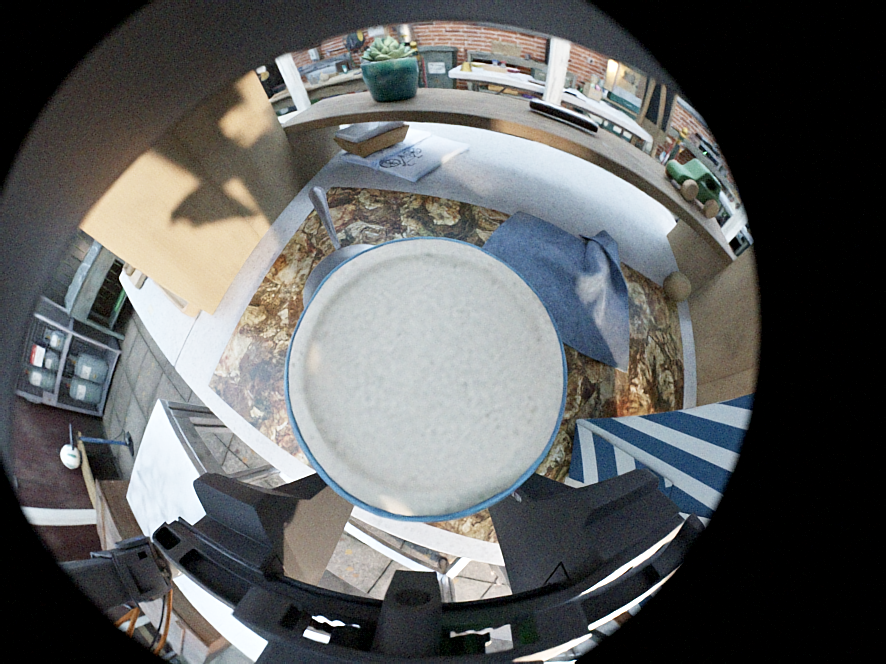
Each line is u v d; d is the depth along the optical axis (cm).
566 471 12.7
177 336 30.1
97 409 132.0
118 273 174.9
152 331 33.3
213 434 99.8
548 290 19.3
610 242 16.0
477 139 34.1
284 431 20.3
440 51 129.0
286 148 29.1
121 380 143.7
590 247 18.0
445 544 13.2
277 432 20.3
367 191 31.5
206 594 11.5
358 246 22.1
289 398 5.0
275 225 33.9
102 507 29.8
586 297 17.4
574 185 24.8
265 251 31.7
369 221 28.5
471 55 121.8
